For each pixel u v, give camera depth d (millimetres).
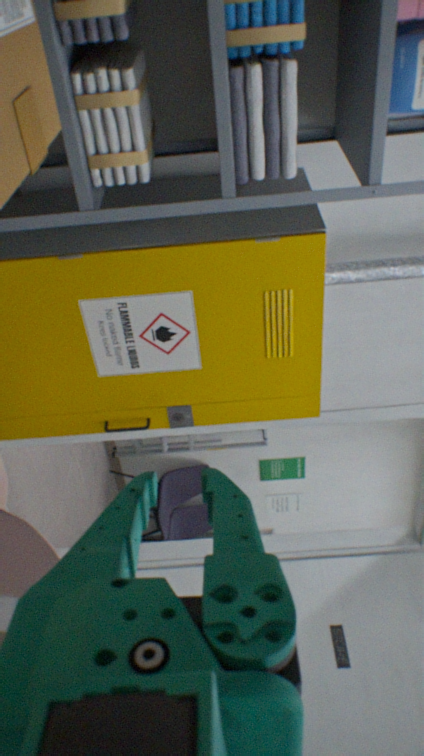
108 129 1354
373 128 1318
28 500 3232
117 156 1389
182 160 1814
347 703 2463
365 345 2255
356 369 2327
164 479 5108
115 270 1523
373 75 1275
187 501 5643
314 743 2355
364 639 2673
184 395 1786
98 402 1798
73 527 4022
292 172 1400
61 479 3842
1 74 368
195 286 1555
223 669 123
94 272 1525
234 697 111
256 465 5349
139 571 3062
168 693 98
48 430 1867
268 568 140
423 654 2596
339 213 1927
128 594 132
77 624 128
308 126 1758
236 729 115
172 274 1532
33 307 1587
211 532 5912
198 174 1841
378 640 2663
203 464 5331
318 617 2776
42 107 450
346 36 1499
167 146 1774
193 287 1557
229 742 117
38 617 138
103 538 170
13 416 1828
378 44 1218
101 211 1424
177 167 1827
